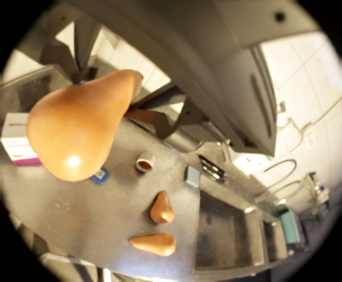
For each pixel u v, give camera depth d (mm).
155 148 553
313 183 642
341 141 485
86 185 291
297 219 1039
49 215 183
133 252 251
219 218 823
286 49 343
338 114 404
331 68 299
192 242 368
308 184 687
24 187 170
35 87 250
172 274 254
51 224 174
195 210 473
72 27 243
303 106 459
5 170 147
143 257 255
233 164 566
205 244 614
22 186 167
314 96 411
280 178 785
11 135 134
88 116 64
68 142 54
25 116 172
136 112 104
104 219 268
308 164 663
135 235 288
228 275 327
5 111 169
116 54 478
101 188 315
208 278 288
